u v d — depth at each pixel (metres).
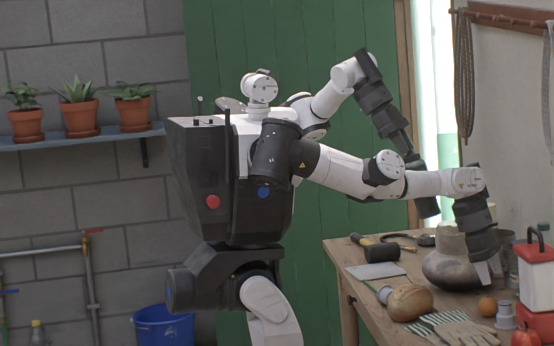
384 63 4.686
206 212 2.686
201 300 2.762
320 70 4.696
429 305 2.889
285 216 2.751
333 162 2.591
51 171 4.952
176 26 4.904
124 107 4.659
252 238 2.744
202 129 2.650
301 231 4.834
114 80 4.912
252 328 2.911
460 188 2.751
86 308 5.088
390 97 2.941
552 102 2.951
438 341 2.701
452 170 2.753
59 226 5.002
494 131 3.480
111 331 5.119
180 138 2.687
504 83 3.331
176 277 2.756
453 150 4.895
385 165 2.639
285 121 2.553
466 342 2.633
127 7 4.863
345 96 3.042
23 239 4.992
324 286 4.881
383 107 2.941
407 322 2.867
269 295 2.783
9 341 5.068
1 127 4.893
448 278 3.016
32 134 4.656
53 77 4.880
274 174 2.520
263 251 2.783
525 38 3.106
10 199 4.954
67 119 4.667
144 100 4.673
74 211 5.001
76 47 4.868
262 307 2.783
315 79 4.704
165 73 4.933
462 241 3.030
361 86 2.936
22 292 5.036
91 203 4.999
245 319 4.917
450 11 3.481
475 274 3.011
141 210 5.032
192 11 4.658
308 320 4.912
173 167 2.801
